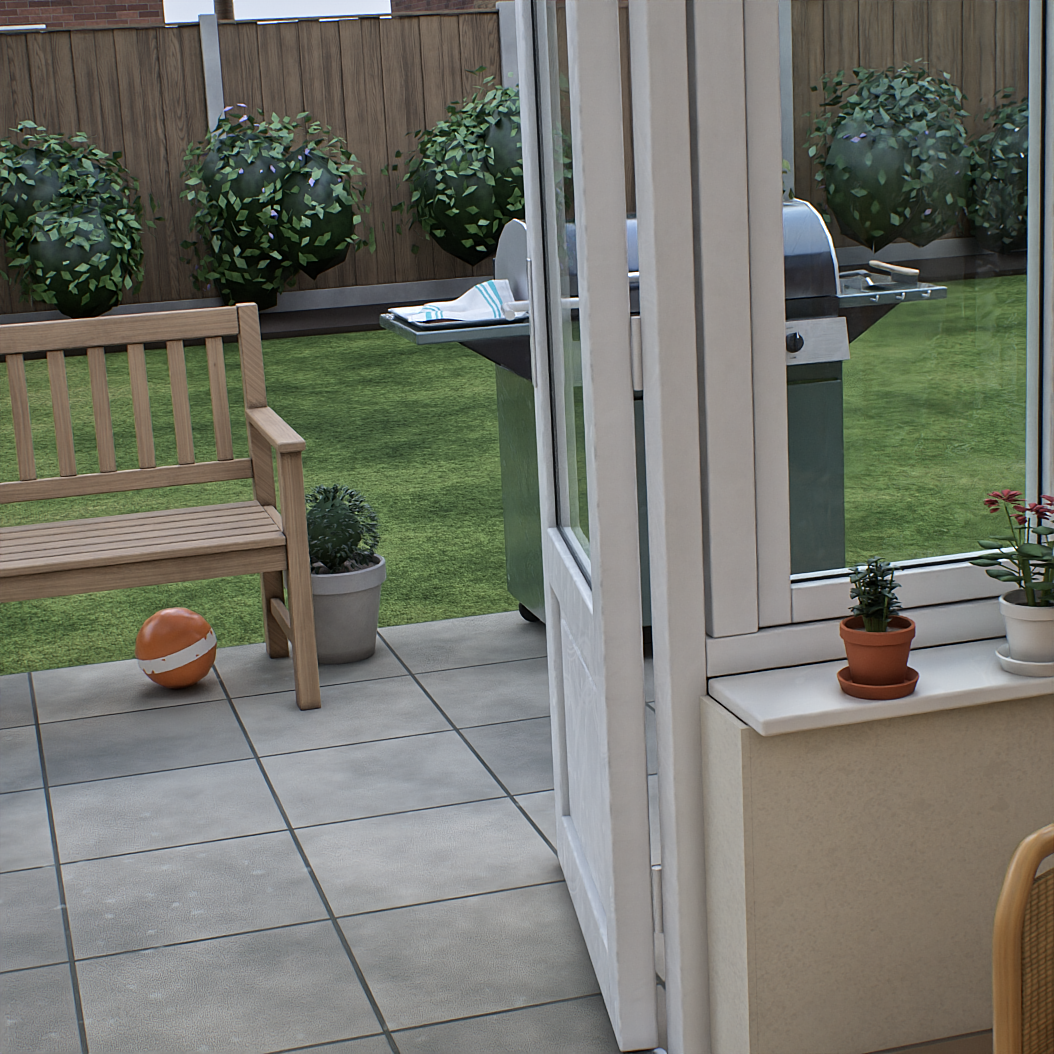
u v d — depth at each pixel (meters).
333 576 4.857
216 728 4.506
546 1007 3.084
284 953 3.324
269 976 3.241
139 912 3.520
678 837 2.762
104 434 4.829
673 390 2.622
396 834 3.820
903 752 2.661
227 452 4.916
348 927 3.413
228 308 4.870
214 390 4.890
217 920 3.469
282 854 3.751
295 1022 3.078
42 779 4.230
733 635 2.724
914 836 2.694
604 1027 3.011
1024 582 2.681
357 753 4.290
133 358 4.828
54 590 4.390
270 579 4.987
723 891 2.721
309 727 4.480
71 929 3.464
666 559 2.671
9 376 4.753
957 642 2.824
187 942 3.386
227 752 4.340
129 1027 3.090
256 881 3.630
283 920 3.455
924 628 2.803
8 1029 3.104
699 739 2.740
